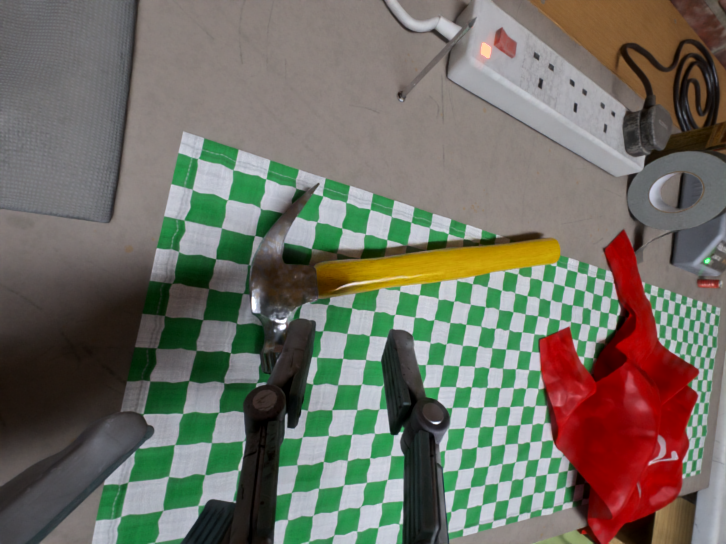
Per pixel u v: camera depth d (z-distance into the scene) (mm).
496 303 303
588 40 357
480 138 289
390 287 231
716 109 506
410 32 252
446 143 272
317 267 202
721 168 322
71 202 155
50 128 147
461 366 287
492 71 252
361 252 238
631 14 394
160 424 184
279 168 209
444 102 269
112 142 164
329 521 234
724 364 569
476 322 293
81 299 167
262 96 204
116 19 160
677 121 458
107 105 160
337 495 236
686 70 462
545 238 308
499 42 247
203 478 195
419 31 244
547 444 346
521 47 265
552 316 342
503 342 310
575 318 359
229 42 194
